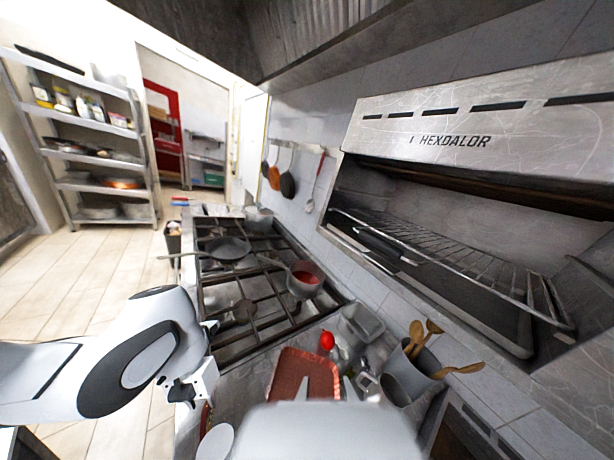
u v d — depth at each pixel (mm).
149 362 248
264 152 1730
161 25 1055
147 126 2216
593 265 286
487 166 225
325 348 603
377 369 612
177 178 4154
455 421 511
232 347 761
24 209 1694
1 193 1526
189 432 385
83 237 1988
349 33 641
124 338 241
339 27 710
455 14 476
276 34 1031
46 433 843
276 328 893
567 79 182
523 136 203
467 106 239
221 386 461
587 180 175
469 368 418
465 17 477
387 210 675
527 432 453
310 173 1128
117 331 245
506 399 476
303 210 1219
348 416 59
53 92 1795
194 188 4645
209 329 392
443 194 530
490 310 315
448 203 521
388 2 557
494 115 220
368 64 749
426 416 534
